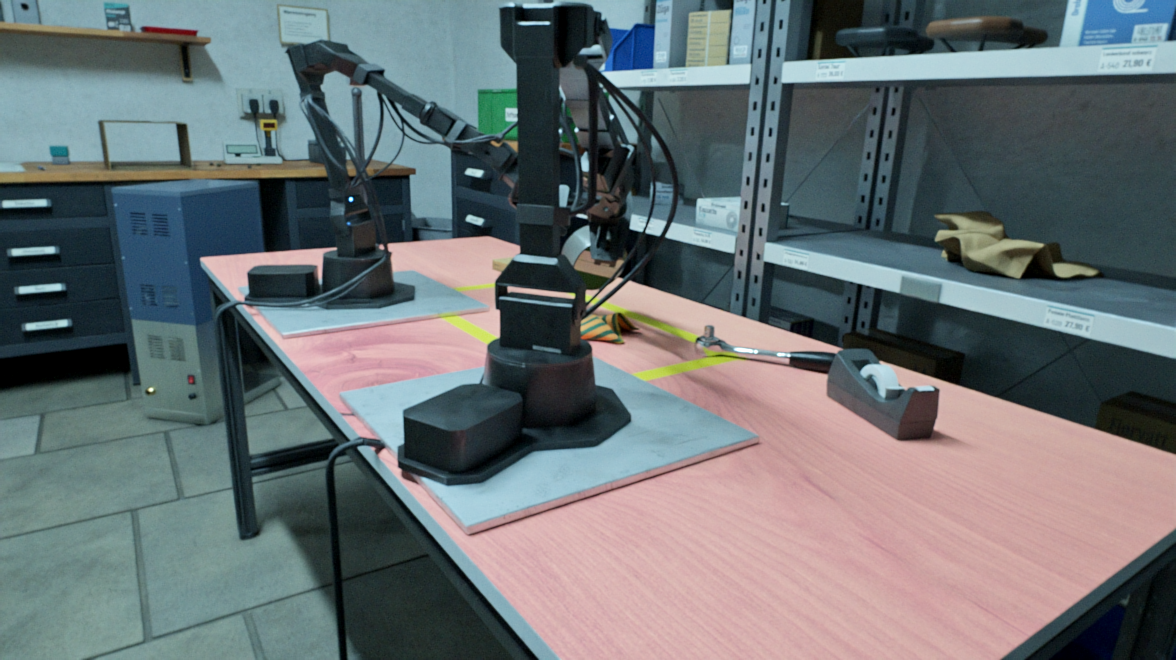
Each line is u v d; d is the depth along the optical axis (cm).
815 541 64.0
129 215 242.0
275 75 349.8
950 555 62.5
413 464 71.5
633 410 88.6
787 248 145.8
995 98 160.9
